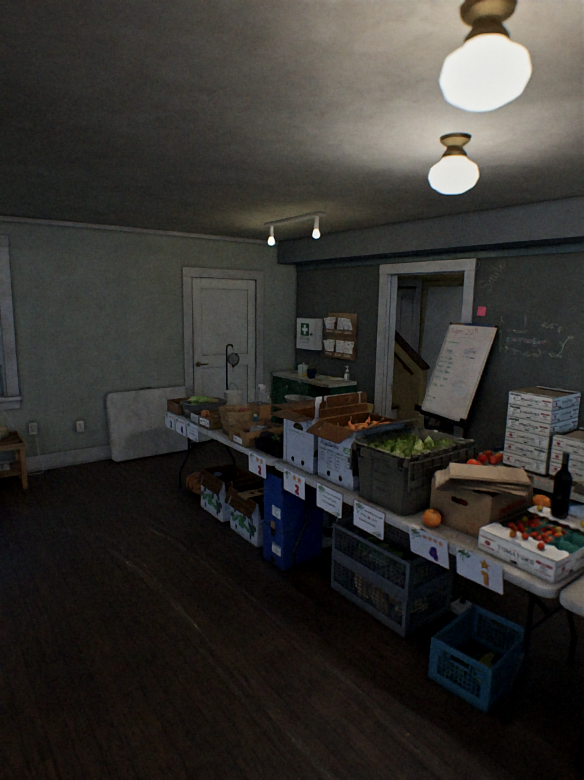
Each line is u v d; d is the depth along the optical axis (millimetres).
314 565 3340
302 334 6485
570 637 2611
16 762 1835
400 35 1432
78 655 2432
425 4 1274
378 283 5512
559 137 2266
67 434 5226
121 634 2600
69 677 2283
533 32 1389
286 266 6577
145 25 1394
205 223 5038
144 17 1352
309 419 2895
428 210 4149
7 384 4799
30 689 2201
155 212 4432
